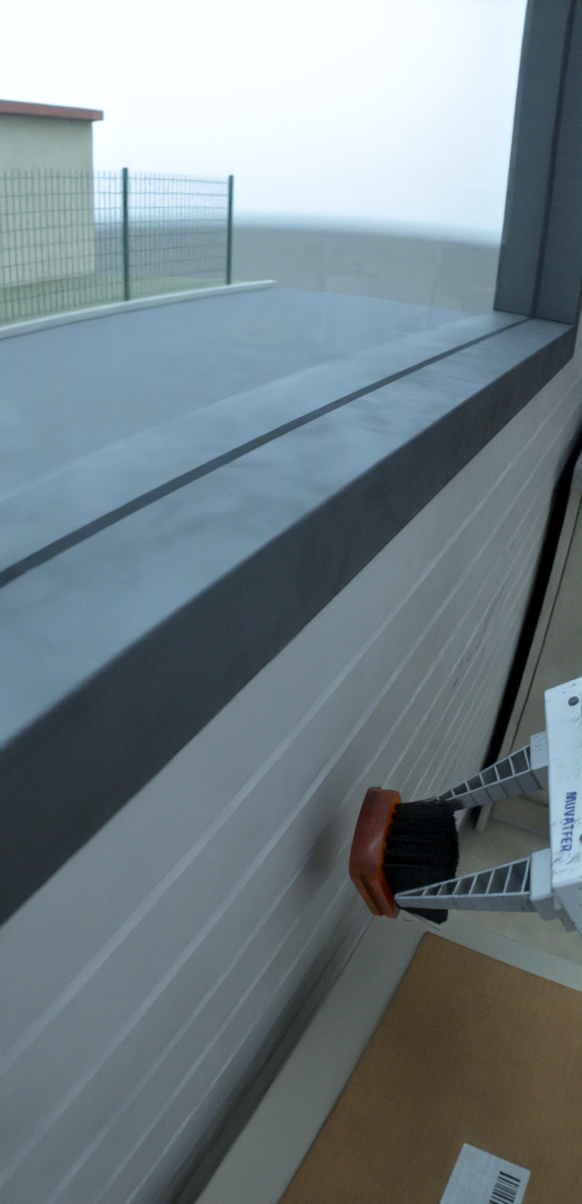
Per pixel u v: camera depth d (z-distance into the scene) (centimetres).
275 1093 42.3
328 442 30.9
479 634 77.1
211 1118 42.0
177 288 1015.6
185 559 20.9
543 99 66.6
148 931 24.0
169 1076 31.1
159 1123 32.1
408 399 38.5
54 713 15.0
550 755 32.8
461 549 53.2
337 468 28.1
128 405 444.3
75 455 359.8
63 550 21.2
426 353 51.4
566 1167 36.8
